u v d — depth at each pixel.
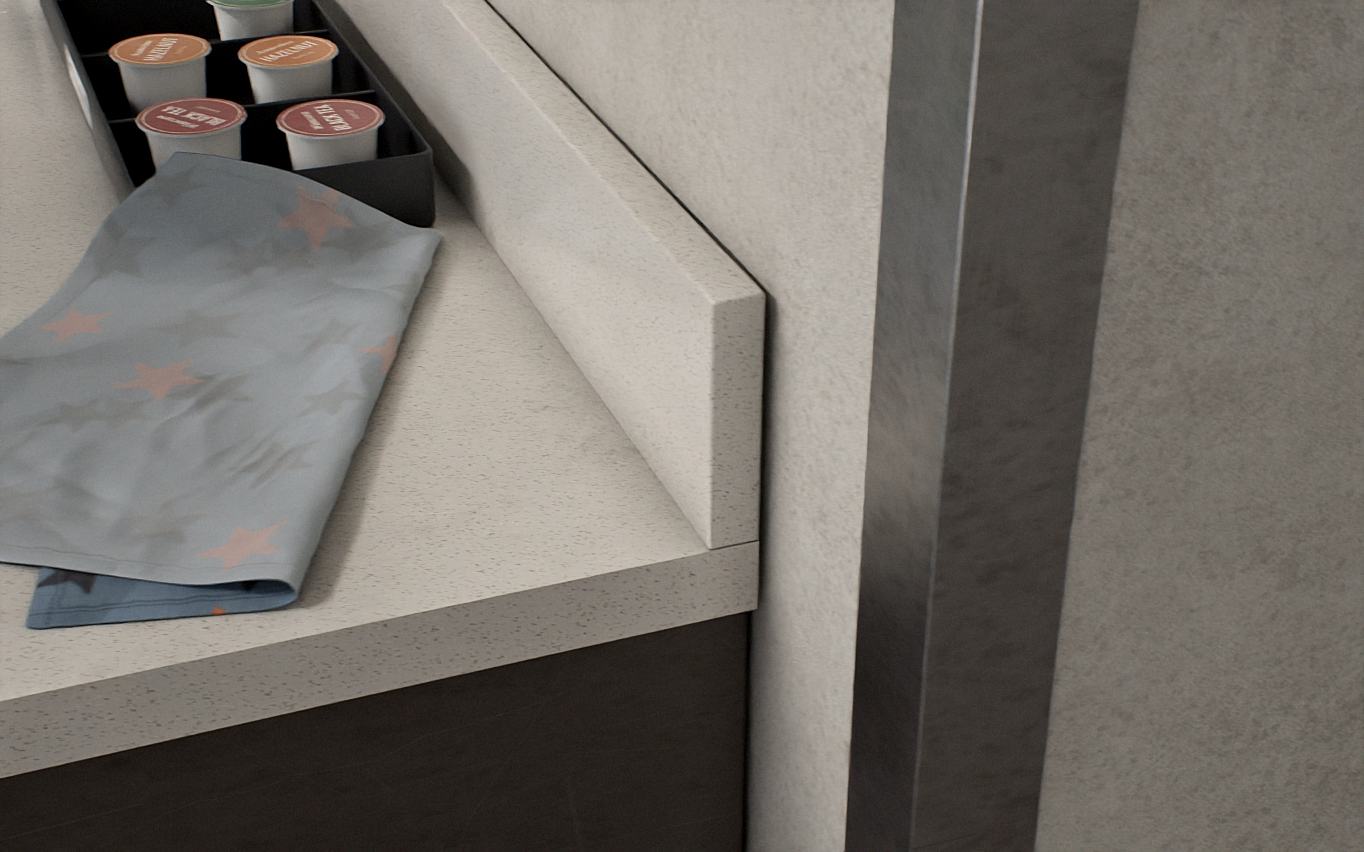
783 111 0.622
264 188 0.895
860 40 0.559
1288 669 0.654
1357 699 0.674
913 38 0.525
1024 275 0.534
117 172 0.933
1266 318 0.576
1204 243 0.554
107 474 0.738
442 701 0.695
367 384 0.787
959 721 0.607
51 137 1.045
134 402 0.786
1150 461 0.587
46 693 0.626
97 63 1.054
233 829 0.688
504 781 0.723
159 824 0.676
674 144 0.727
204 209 0.890
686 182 0.721
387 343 0.820
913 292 0.552
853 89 0.569
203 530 0.703
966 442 0.555
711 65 0.676
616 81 0.779
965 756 0.616
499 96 0.861
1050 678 0.613
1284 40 0.530
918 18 0.520
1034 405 0.557
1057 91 0.509
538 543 0.701
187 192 0.879
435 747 0.704
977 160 0.510
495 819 0.730
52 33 1.174
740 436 0.677
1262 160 0.547
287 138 0.939
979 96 0.501
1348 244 0.574
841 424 0.622
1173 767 0.657
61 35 1.106
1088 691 0.625
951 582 0.578
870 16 0.551
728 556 0.701
